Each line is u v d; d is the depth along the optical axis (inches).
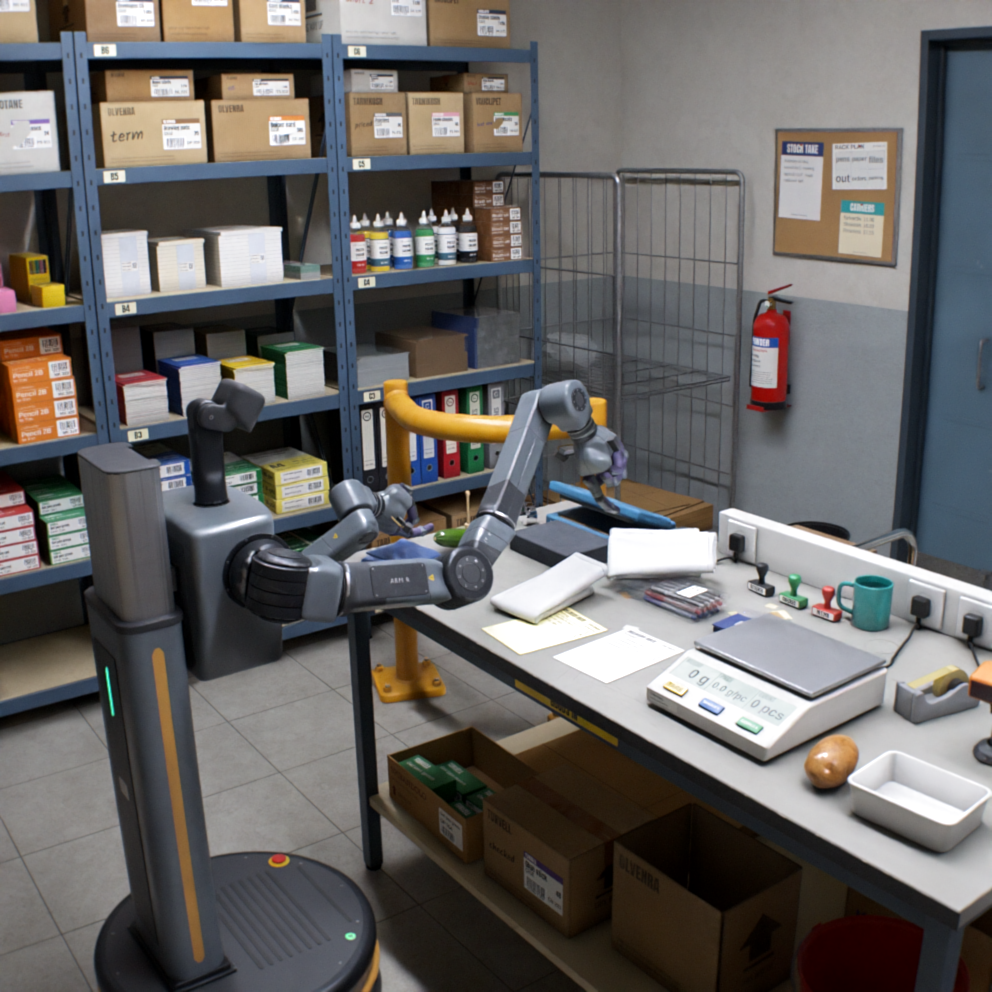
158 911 82.42
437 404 174.21
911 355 163.08
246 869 99.12
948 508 166.84
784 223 177.48
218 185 163.71
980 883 56.78
